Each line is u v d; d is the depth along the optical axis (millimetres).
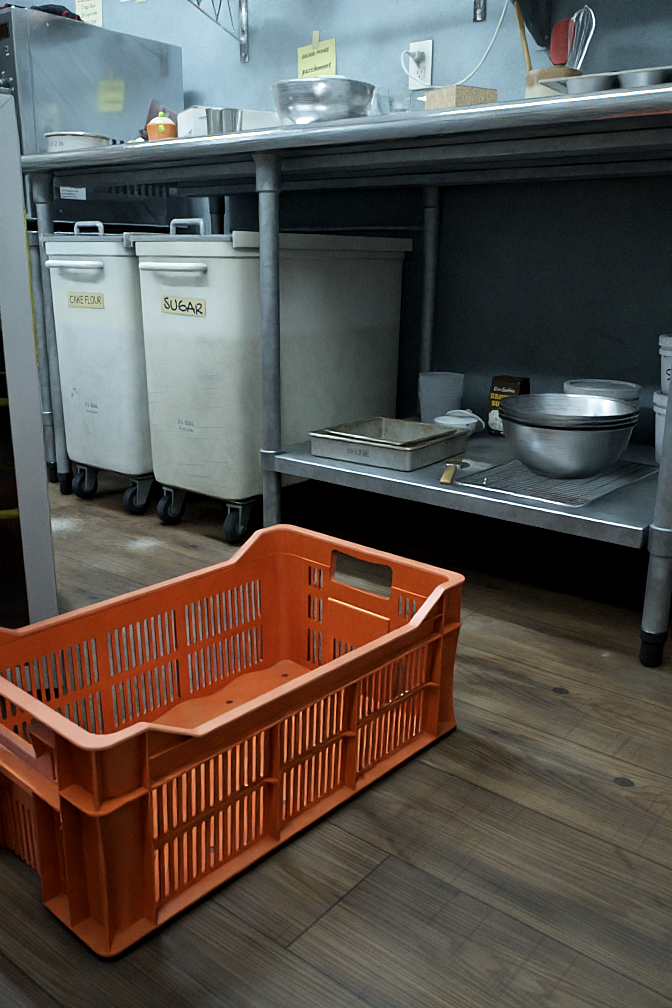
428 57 2253
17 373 1194
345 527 2189
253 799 1079
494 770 1155
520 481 1628
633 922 892
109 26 2980
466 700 1337
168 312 1981
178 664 1279
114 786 806
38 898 915
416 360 2478
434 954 848
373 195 2453
